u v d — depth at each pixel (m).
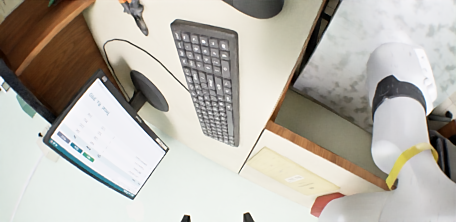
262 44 0.303
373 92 0.318
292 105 1.194
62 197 0.828
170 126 0.912
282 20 0.250
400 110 0.218
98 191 0.888
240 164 0.836
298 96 1.230
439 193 0.104
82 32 0.540
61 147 0.412
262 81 0.372
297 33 0.254
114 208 0.857
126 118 0.588
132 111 0.602
